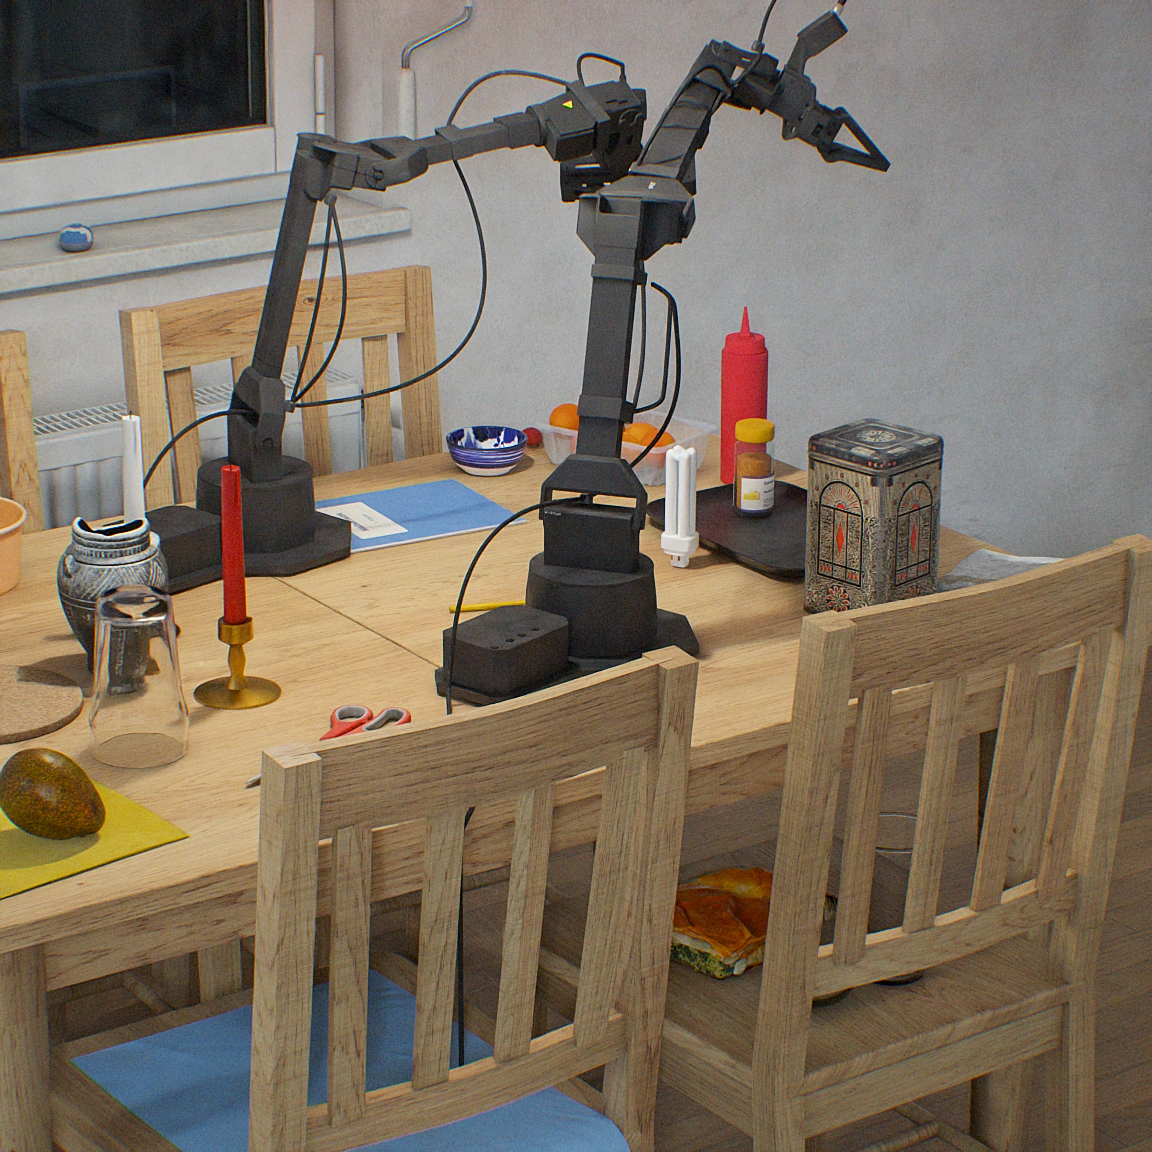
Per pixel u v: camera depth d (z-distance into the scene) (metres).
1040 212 5.254
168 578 3.221
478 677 3.159
